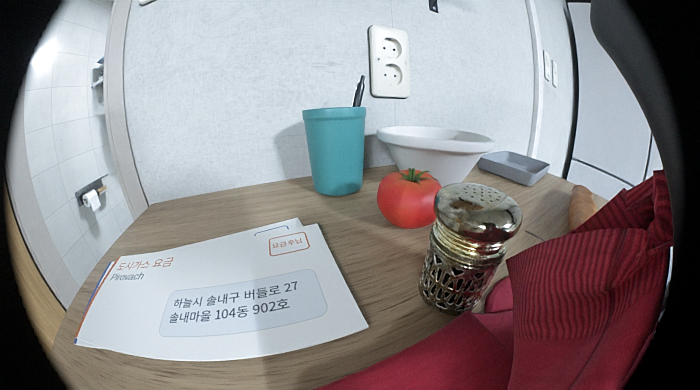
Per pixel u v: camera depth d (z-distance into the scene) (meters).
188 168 0.242
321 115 0.188
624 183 0.352
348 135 0.200
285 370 0.063
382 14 0.242
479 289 0.073
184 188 0.249
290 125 0.273
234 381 0.053
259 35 0.207
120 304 0.065
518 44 0.347
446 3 0.256
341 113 0.187
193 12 0.154
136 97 0.169
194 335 0.068
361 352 0.072
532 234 0.131
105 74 0.120
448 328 0.067
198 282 0.103
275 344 0.073
